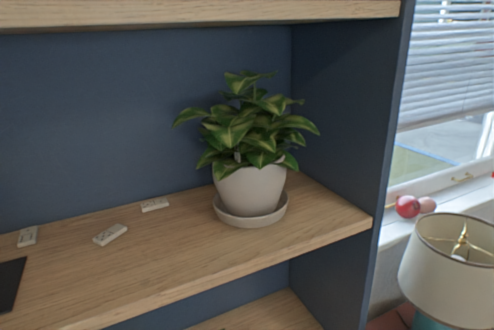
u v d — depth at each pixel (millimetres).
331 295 684
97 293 383
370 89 462
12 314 358
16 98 454
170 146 584
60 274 416
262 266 441
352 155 529
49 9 240
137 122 542
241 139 430
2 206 496
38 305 369
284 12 325
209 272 410
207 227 505
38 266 433
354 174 534
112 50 487
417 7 775
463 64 924
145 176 583
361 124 494
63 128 495
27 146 482
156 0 270
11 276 411
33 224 526
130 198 585
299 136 500
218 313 796
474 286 717
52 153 501
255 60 597
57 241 485
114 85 505
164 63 527
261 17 316
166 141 577
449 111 977
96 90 496
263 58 603
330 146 577
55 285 398
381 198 498
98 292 384
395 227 1007
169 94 549
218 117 462
